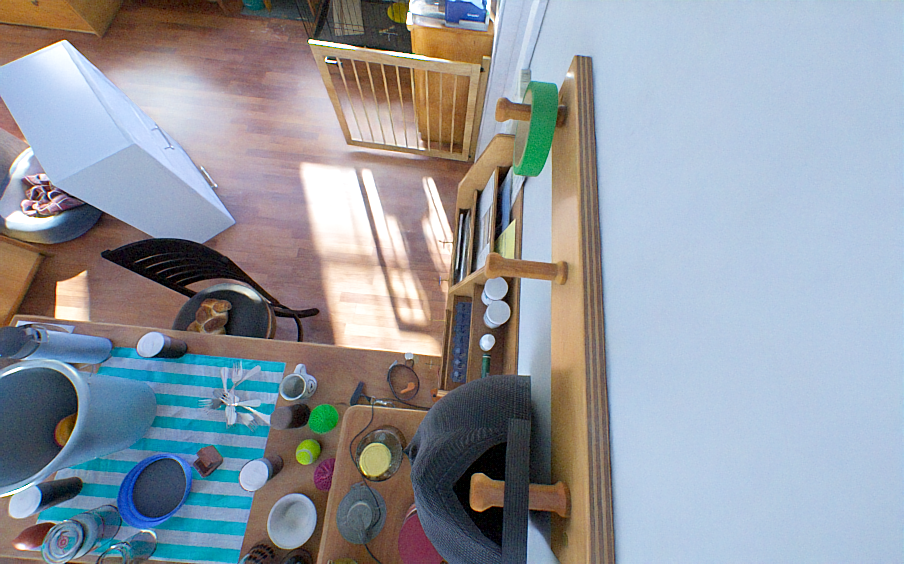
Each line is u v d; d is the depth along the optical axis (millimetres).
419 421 936
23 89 1505
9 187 2008
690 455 153
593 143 296
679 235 175
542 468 349
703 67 170
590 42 337
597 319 247
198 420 1005
